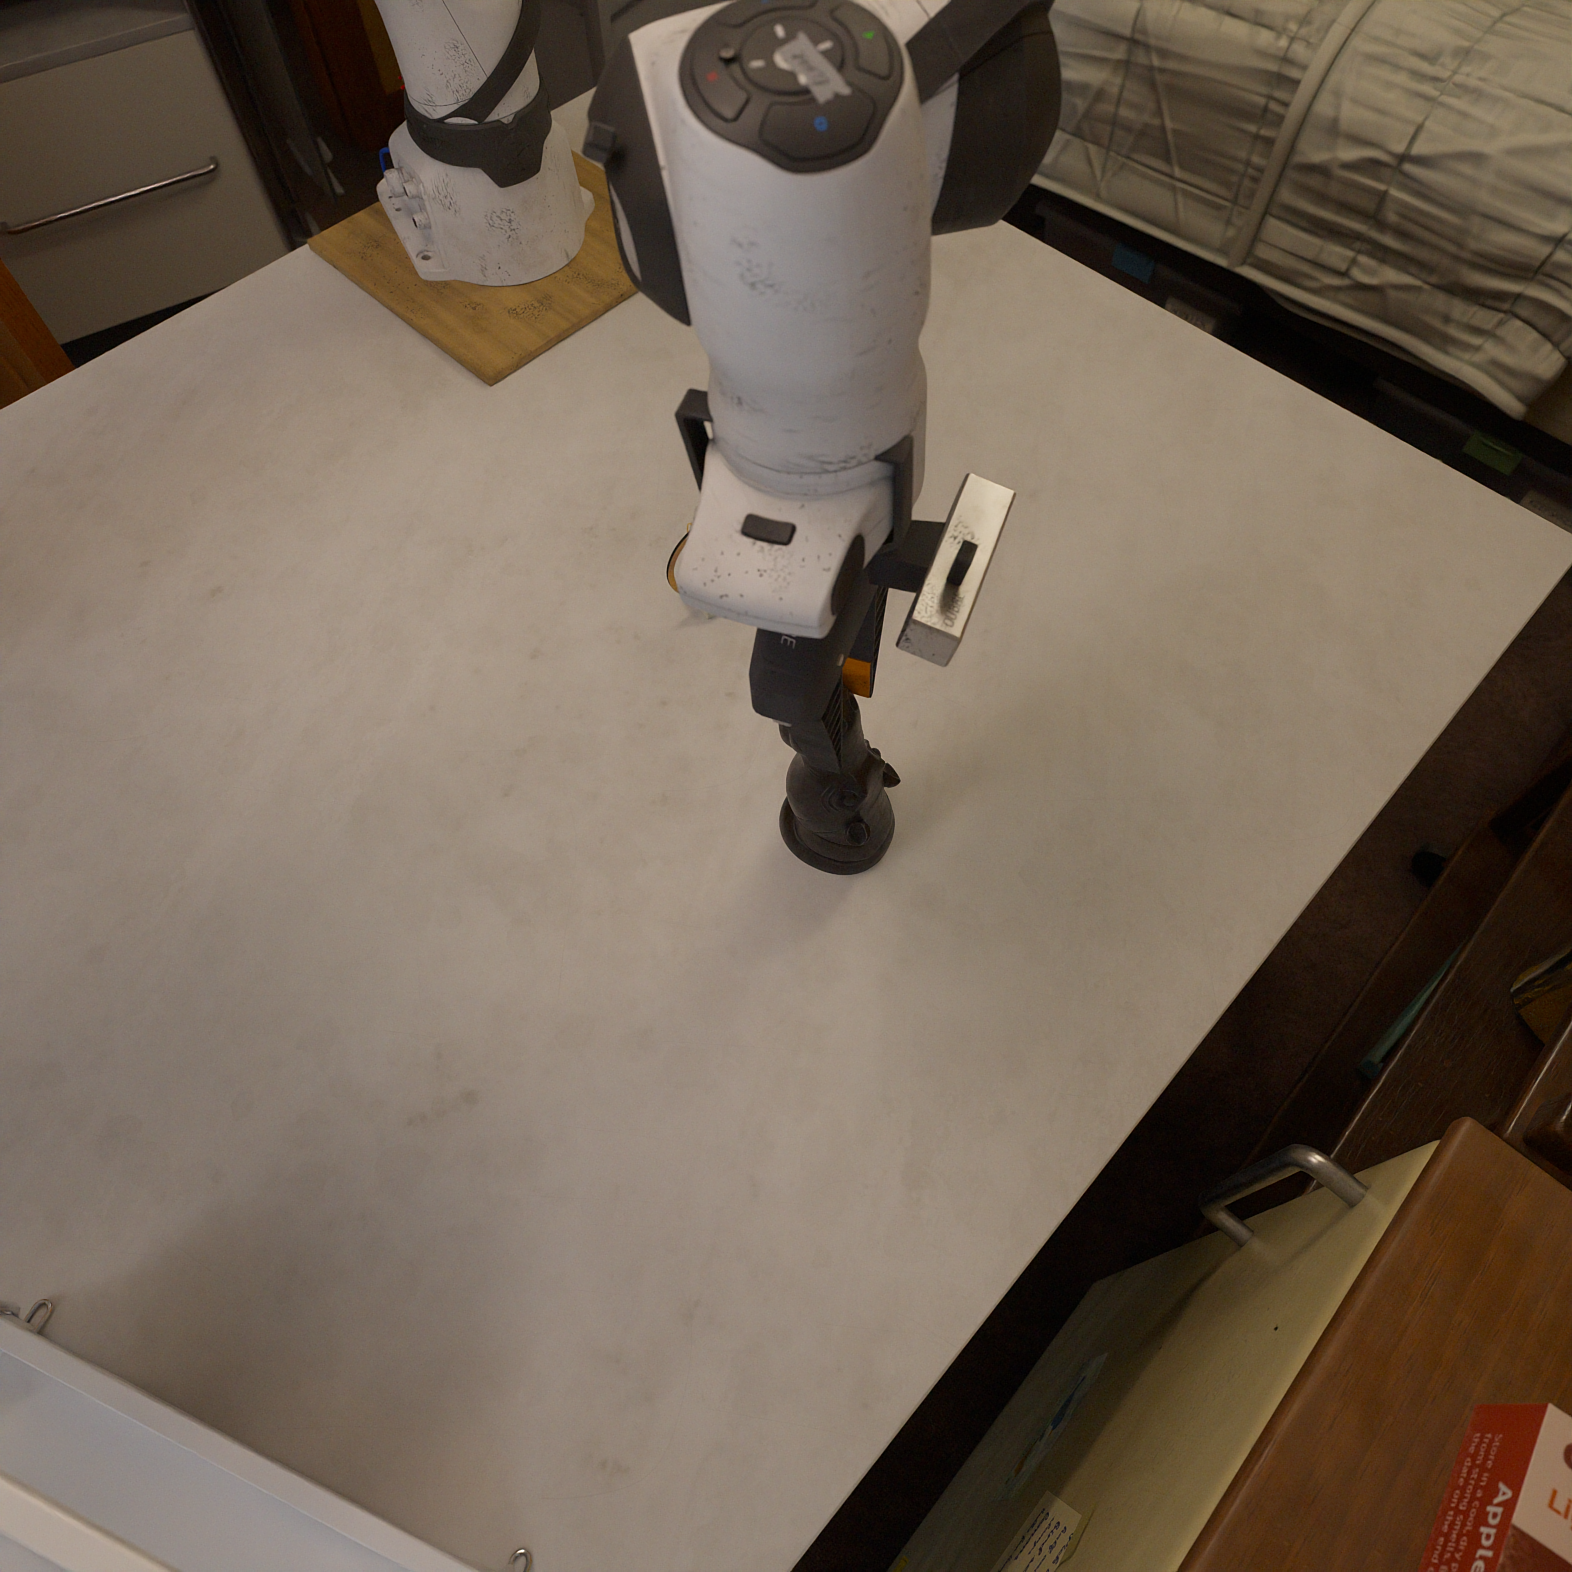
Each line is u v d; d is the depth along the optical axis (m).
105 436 0.951
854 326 0.374
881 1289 0.629
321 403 0.973
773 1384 0.606
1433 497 0.926
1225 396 0.984
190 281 1.806
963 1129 0.673
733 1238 0.642
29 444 0.946
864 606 0.548
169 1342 0.614
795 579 0.433
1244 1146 1.390
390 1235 0.641
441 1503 0.578
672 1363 0.610
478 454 0.944
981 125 0.420
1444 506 0.921
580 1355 0.612
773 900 0.745
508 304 1.021
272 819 0.773
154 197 1.687
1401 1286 0.543
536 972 0.719
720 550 0.442
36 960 0.721
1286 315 1.844
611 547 0.895
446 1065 0.690
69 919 0.735
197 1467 0.563
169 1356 0.610
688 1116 0.675
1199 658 0.844
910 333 0.394
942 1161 0.663
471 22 0.856
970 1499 1.014
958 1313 0.623
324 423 0.961
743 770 0.794
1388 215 1.569
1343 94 1.515
